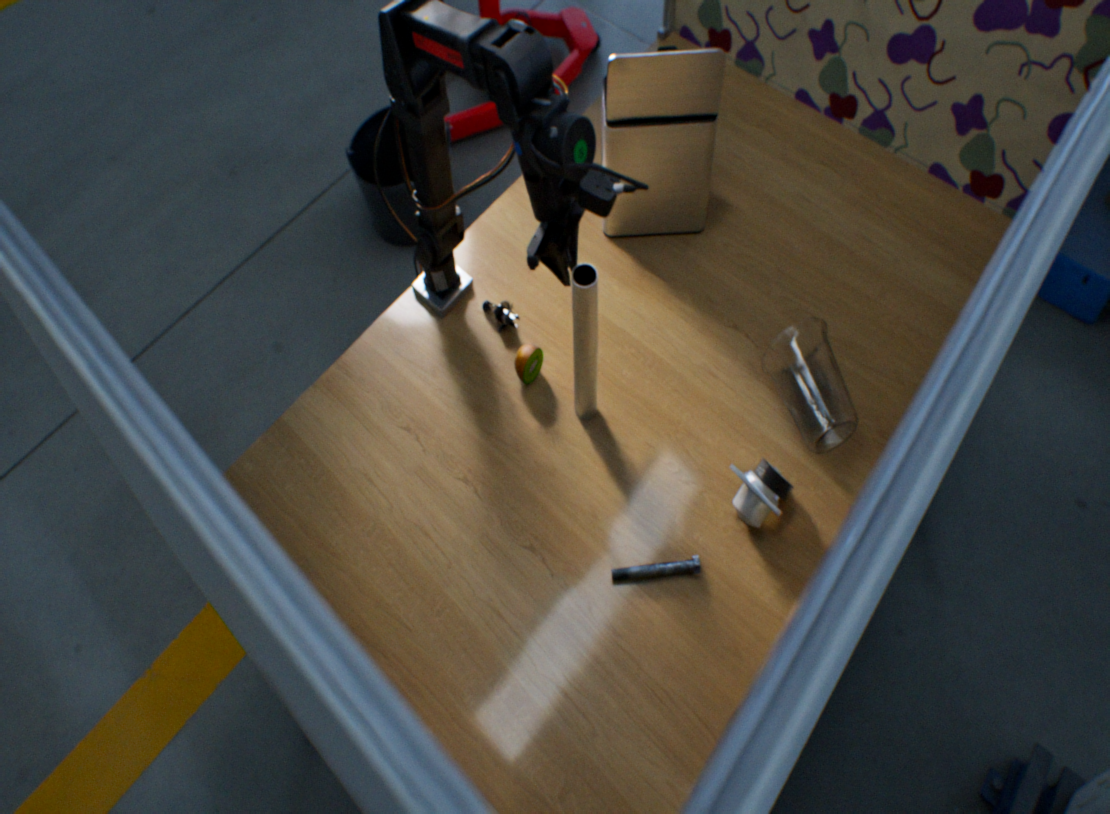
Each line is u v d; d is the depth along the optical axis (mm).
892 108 1556
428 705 1100
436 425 1333
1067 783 1596
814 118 1669
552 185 1040
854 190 1556
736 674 1099
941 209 1519
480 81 1016
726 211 1547
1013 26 1327
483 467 1286
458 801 372
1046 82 1334
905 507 432
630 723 1073
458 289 1460
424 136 1208
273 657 570
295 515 1261
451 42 1025
